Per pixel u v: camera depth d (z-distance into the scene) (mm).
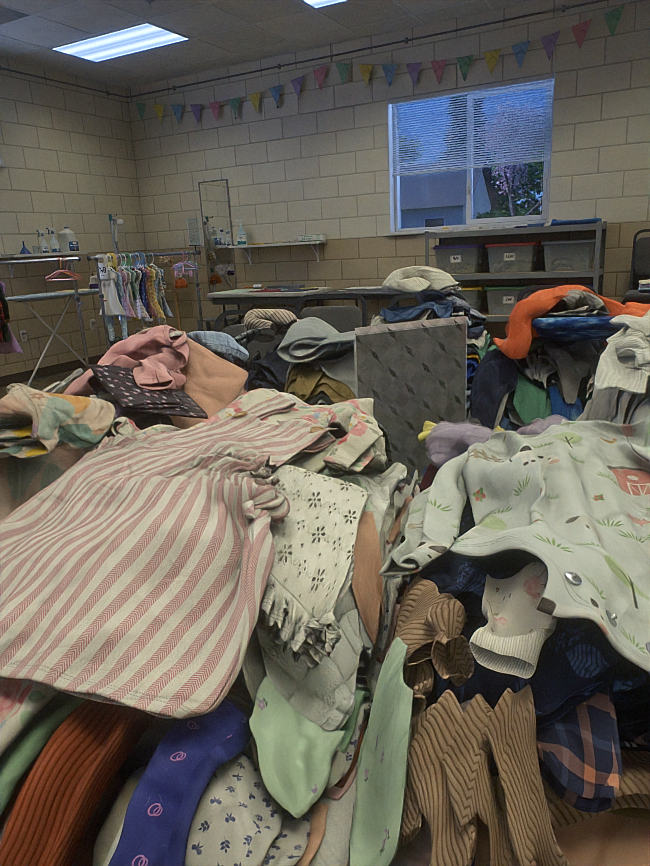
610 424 689
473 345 1409
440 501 578
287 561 540
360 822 448
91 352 7263
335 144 6421
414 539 541
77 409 787
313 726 517
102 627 445
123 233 7531
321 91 6340
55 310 6794
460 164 5949
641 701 377
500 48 5480
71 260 4415
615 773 347
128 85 7269
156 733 592
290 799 461
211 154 7097
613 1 5071
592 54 5230
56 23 5241
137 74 6839
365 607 594
